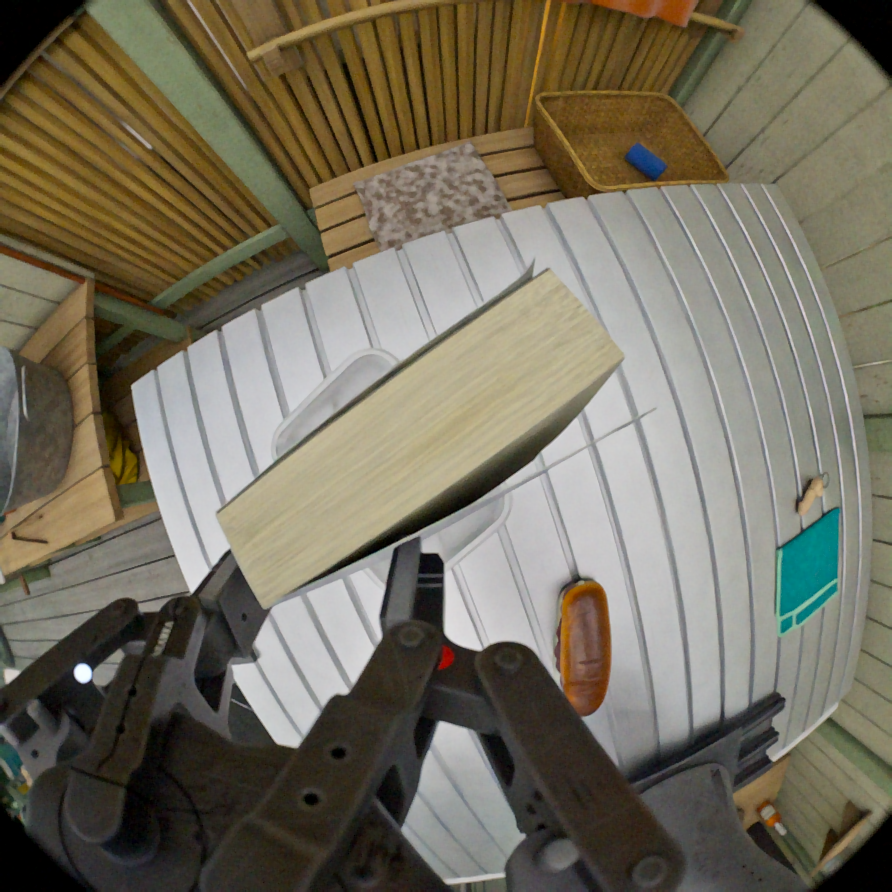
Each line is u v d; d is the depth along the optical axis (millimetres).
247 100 417
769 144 439
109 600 1206
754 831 627
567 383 90
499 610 421
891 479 423
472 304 415
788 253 396
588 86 586
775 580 408
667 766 406
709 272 403
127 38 143
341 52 560
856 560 400
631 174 664
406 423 91
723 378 406
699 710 415
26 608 1253
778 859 386
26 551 563
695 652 414
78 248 490
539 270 412
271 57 281
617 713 419
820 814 385
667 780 375
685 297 406
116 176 400
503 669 62
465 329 95
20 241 335
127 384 1003
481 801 429
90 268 582
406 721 51
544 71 530
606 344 91
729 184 397
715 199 399
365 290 418
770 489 413
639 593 416
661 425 411
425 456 90
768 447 406
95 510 546
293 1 244
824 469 402
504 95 606
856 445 397
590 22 381
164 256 717
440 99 582
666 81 547
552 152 602
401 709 54
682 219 403
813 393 400
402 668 64
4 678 1336
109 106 248
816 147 327
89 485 545
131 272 693
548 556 418
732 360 405
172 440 431
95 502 545
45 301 499
